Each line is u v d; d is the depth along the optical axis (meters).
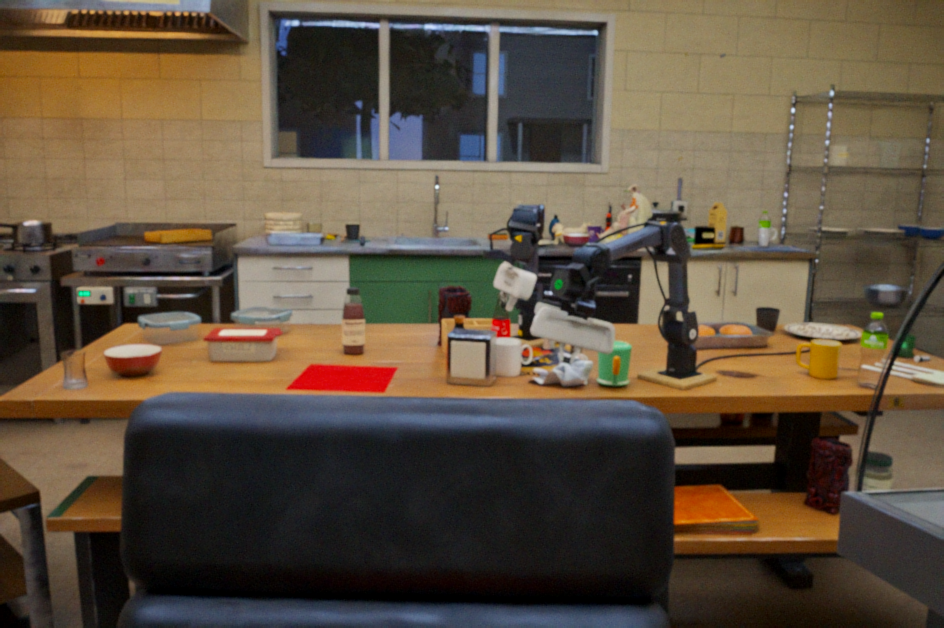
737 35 4.563
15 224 3.801
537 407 0.847
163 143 4.406
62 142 4.358
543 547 0.818
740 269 4.197
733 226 4.684
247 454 0.823
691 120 4.631
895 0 4.599
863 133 4.734
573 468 0.823
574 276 1.844
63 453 3.581
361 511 0.820
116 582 2.167
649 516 0.823
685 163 4.676
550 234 4.532
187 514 0.819
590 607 0.827
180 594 0.834
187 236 4.098
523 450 0.824
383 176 4.543
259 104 4.411
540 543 0.818
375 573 0.819
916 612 2.401
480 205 4.620
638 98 4.582
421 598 0.838
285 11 4.336
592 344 1.885
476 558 0.817
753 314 4.251
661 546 0.825
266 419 0.832
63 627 2.245
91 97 4.327
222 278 3.899
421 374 2.183
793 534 1.936
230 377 2.115
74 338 3.909
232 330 2.344
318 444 0.824
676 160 4.668
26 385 1.999
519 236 2.171
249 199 4.503
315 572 0.819
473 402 0.858
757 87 4.627
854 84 4.672
